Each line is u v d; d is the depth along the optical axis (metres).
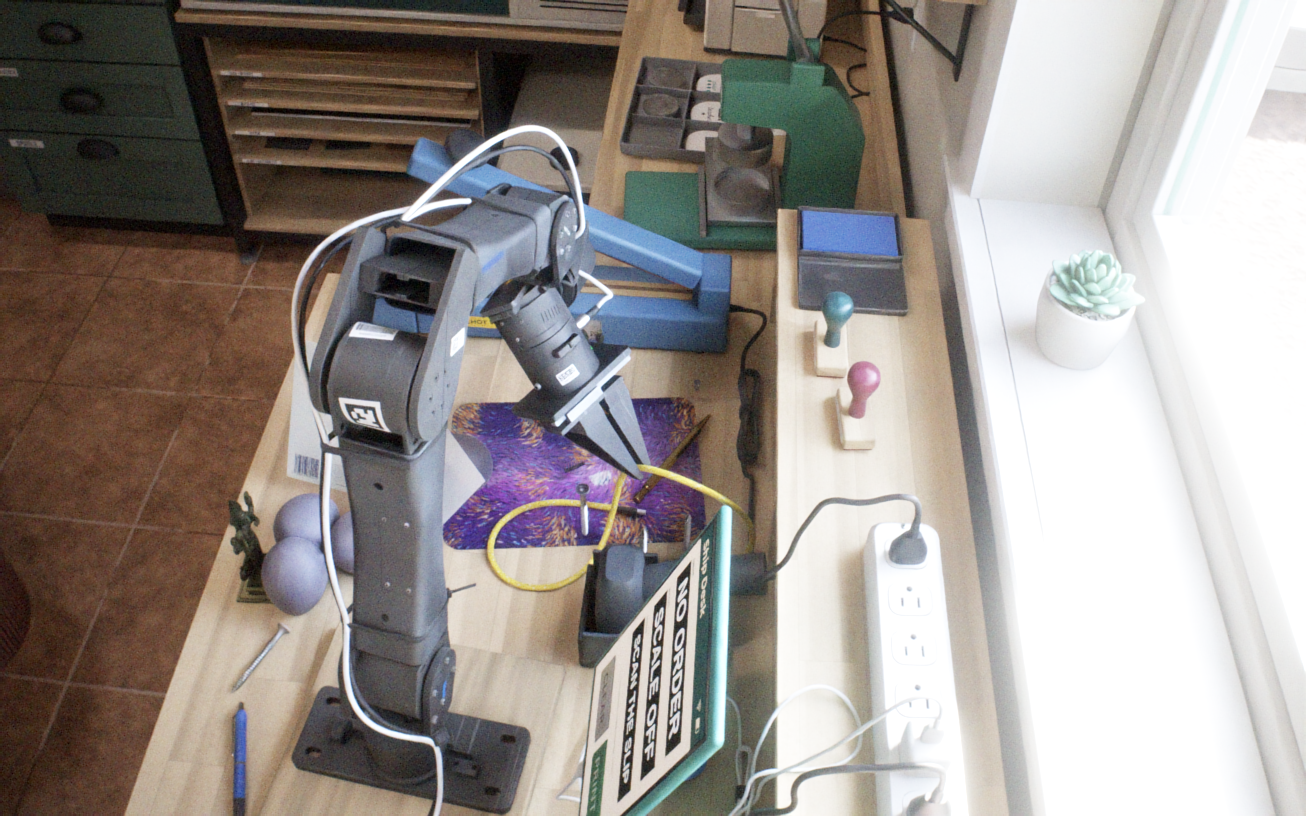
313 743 0.914
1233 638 0.825
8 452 2.169
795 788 0.734
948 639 0.861
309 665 0.991
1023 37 1.053
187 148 2.423
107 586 1.984
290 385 1.224
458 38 2.235
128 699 1.833
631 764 0.765
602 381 1.030
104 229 2.667
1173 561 0.870
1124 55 1.065
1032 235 1.145
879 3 2.051
